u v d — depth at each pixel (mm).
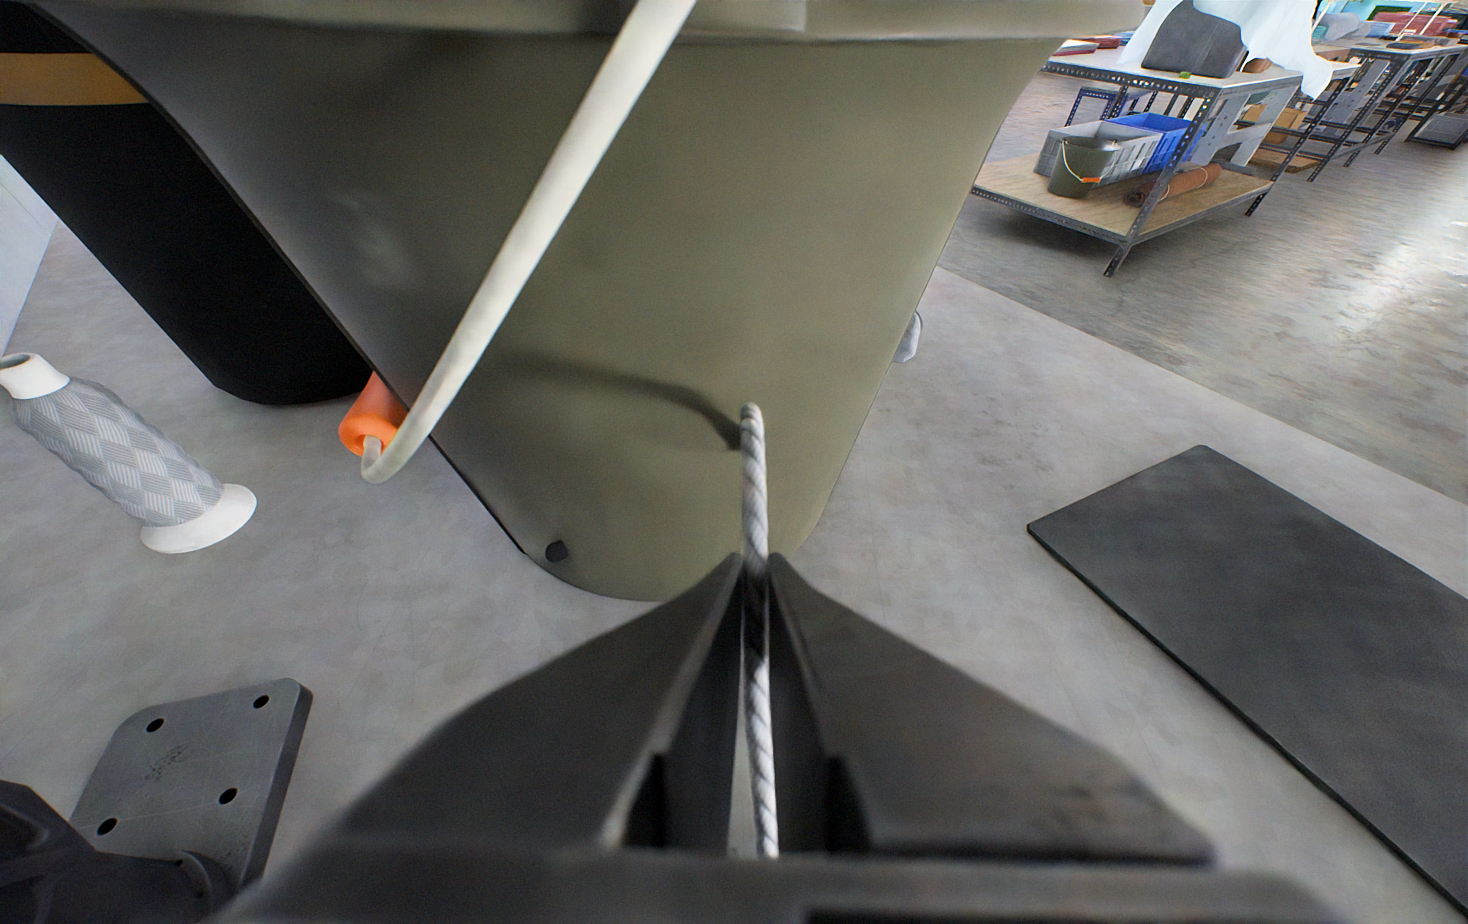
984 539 315
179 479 271
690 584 256
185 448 343
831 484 264
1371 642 271
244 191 124
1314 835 212
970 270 2578
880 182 118
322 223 115
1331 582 297
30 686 233
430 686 240
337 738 223
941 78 100
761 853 103
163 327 331
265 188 115
